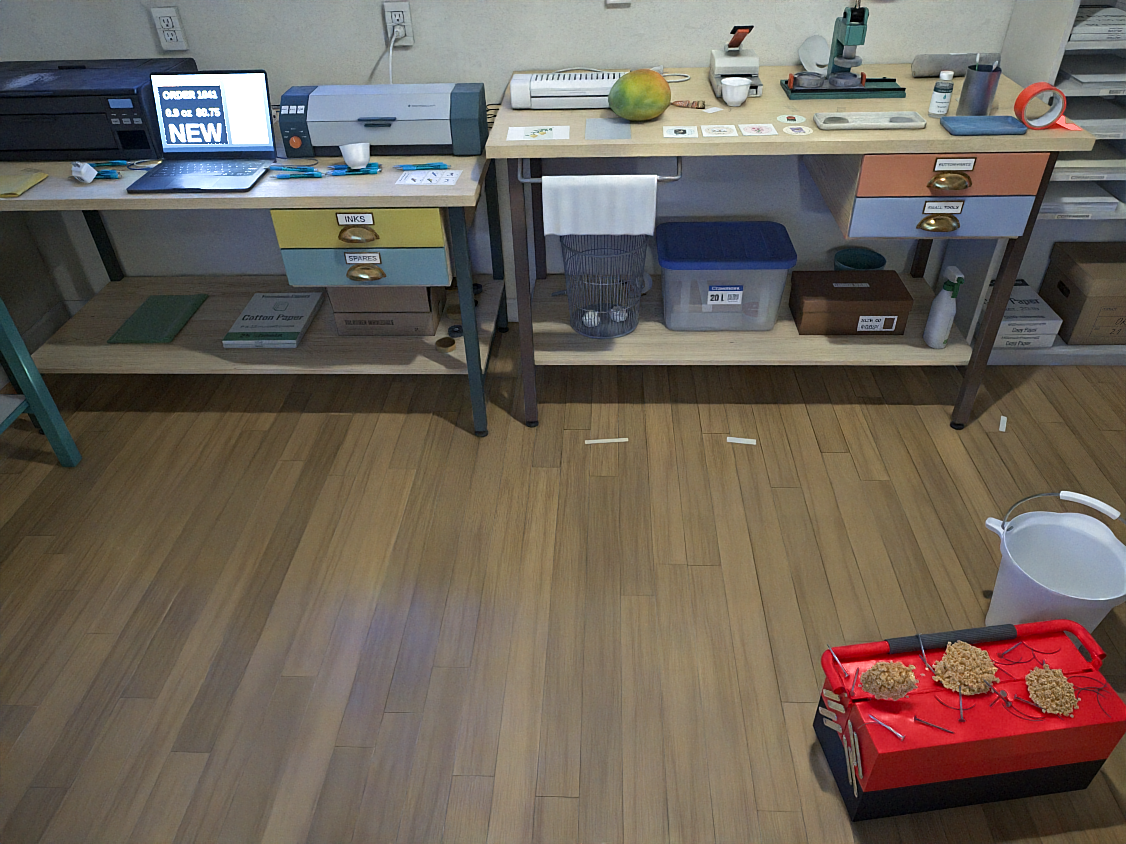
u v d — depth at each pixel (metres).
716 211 2.710
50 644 1.870
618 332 2.466
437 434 2.462
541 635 1.849
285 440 2.461
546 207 1.953
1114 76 2.147
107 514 2.219
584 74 2.138
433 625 1.881
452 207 2.008
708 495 2.209
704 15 2.353
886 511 2.139
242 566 2.049
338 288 2.419
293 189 1.996
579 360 2.382
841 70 2.185
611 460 2.340
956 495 2.180
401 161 2.135
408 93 2.112
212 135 2.143
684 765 1.588
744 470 2.287
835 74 2.161
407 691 1.741
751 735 1.635
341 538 2.118
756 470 2.286
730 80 2.111
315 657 1.819
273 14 2.406
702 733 1.642
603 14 2.364
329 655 1.822
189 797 1.566
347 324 2.504
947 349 2.368
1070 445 2.333
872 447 2.352
